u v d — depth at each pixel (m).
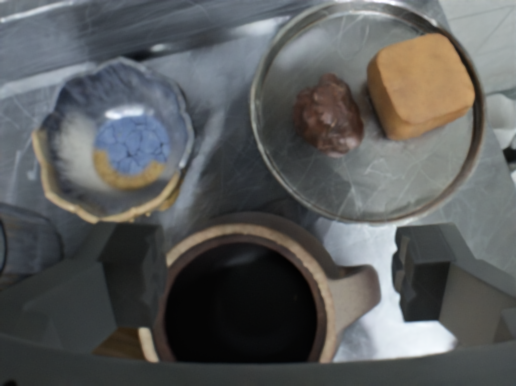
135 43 0.361
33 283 0.063
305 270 0.224
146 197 0.321
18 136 0.323
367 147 0.395
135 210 0.285
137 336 0.260
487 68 1.000
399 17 0.453
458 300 0.092
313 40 0.423
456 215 0.391
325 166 0.380
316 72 0.411
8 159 0.313
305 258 0.219
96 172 0.324
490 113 0.916
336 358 0.323
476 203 0.399
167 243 0.326
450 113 0.369
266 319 0.316
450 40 0.439
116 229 0.086
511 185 0.414
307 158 0.379
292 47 0.415
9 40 0.283
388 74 0.367
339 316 0.212
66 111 0.312
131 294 0.078
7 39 0.281
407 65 0.374
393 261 0.108
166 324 0.242
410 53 0.380
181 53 0.388
